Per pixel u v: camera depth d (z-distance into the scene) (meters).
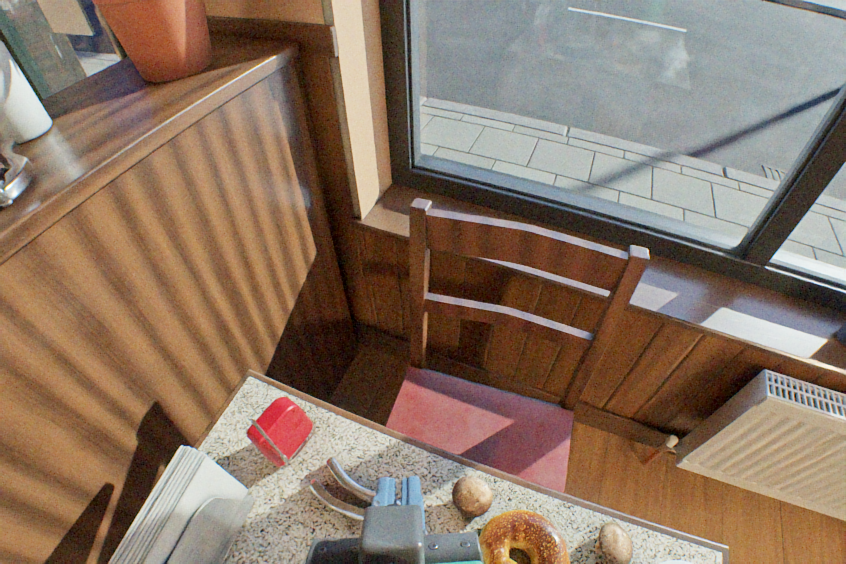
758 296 0.885
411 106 0.970
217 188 0.665
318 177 0.939
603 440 1.270
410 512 0.171
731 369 0.907
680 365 0.967
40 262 0.430
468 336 1.230
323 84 0.804
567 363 1.137
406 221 1.038
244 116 0.671
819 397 0.756
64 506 0.526
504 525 0.447
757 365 0.866
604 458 1.232
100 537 0.599
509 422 0.840
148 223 0.559
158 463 0.693
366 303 1.324
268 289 0.883
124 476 0.624
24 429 0.452
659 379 1.032
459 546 0.172
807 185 0.715
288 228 0.889
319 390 1.267
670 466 1.208
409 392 0.884
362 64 0.822
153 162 0.537
